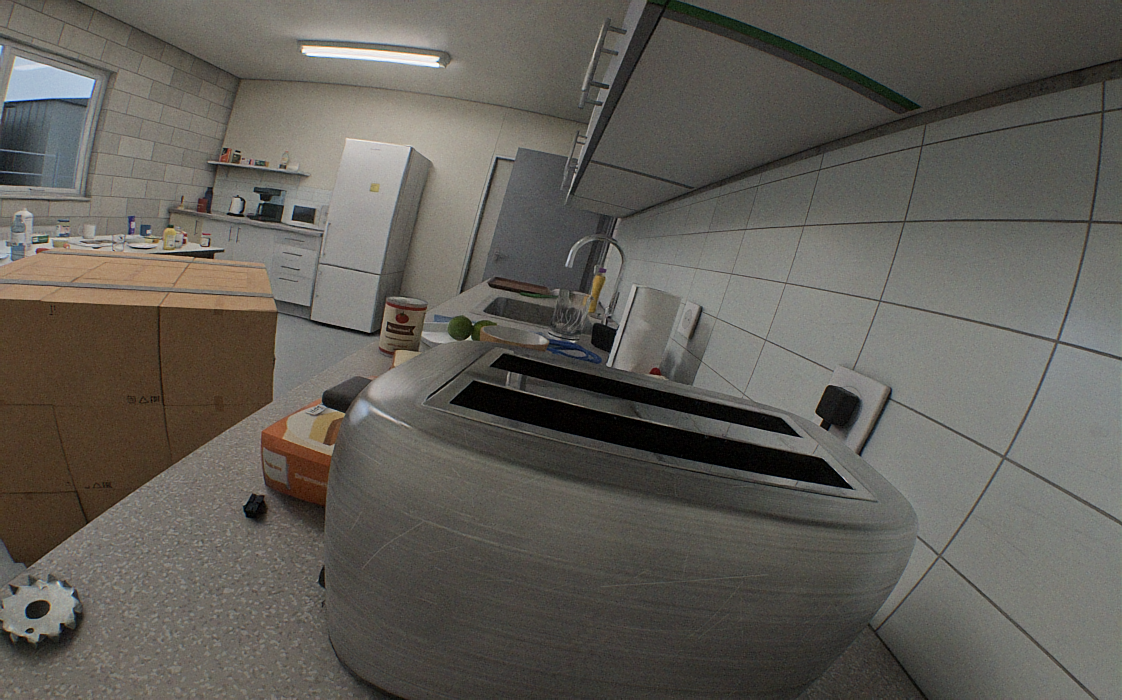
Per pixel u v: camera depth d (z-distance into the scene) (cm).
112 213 243.5
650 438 18.3
